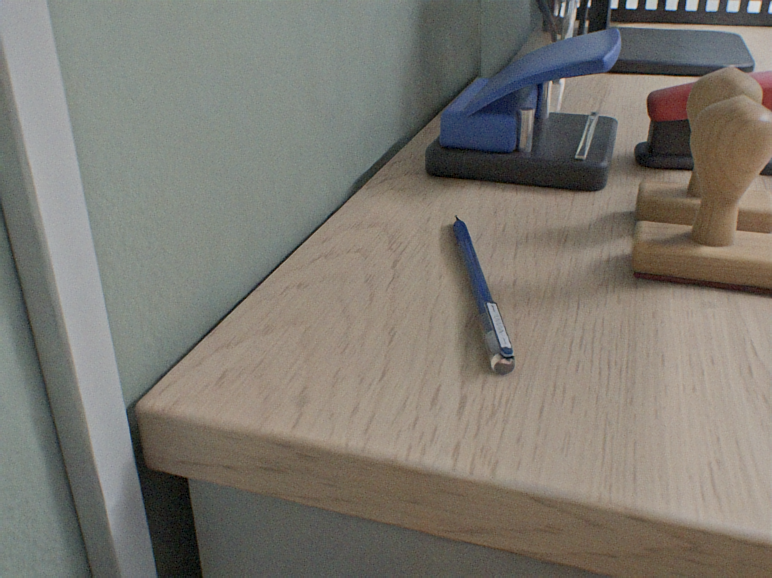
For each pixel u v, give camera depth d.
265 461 0.244
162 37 0.255
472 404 0.250
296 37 0.353
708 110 0.302
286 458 0.240
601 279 0.331
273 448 0.240
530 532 0.222
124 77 0.239
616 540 0.213
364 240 0.371
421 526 0.235
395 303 0.313
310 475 0.240
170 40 0.260
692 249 0.318
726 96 0.342
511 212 0.402
